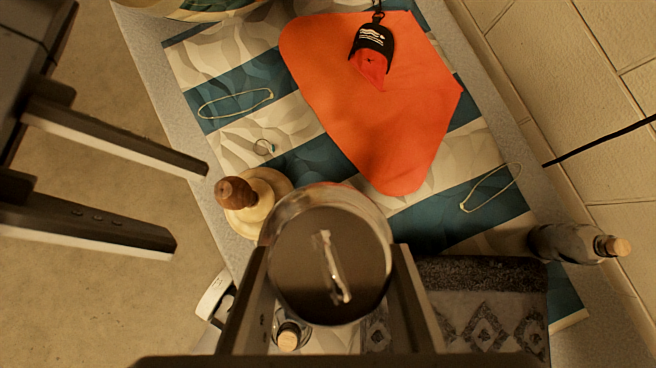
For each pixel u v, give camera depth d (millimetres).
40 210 108
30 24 89
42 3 91
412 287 113
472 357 76
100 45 1349
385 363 76
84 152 1290
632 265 636
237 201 235
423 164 384
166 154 128
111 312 1215
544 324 314
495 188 387
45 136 1296
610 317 371
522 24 616
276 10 411
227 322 102
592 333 369
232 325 100
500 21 661
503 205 384
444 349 90
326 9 413
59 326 1205
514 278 318
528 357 76
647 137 501
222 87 397
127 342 1202
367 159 387
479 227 381
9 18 87
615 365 365
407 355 77
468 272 315
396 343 116
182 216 1265
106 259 1239
